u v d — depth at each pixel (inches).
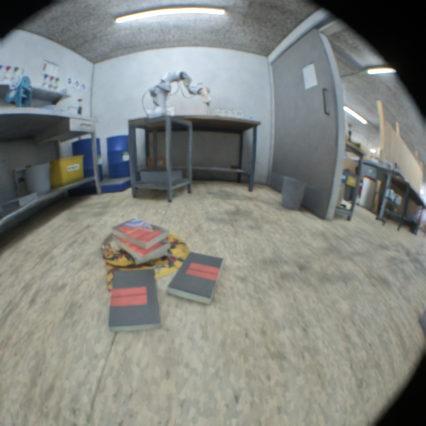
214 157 89.24
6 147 29.26
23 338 10.78
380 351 5.81
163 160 80.90
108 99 72.55
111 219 42.11
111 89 69.05
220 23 28.31
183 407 8.38
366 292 15.22
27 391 5.55
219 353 12.95
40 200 35.39
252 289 20.30
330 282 19.36
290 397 7.47
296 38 18.70
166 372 11.34
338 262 23.56
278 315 16.10
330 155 34.73
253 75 60.27
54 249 28.49
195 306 18.32
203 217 42.56
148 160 81.43
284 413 6.24
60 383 8.17
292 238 32.58
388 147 36.10
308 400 6.43
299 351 11.46
